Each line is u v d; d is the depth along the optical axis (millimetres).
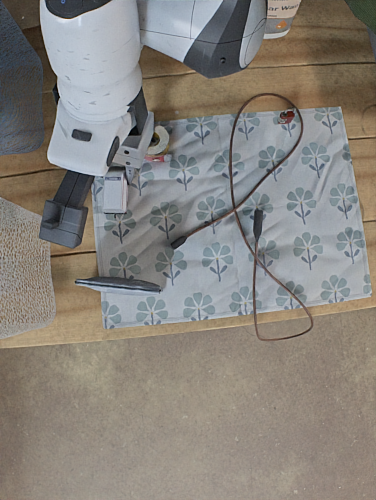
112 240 620
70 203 433
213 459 1399
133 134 464
